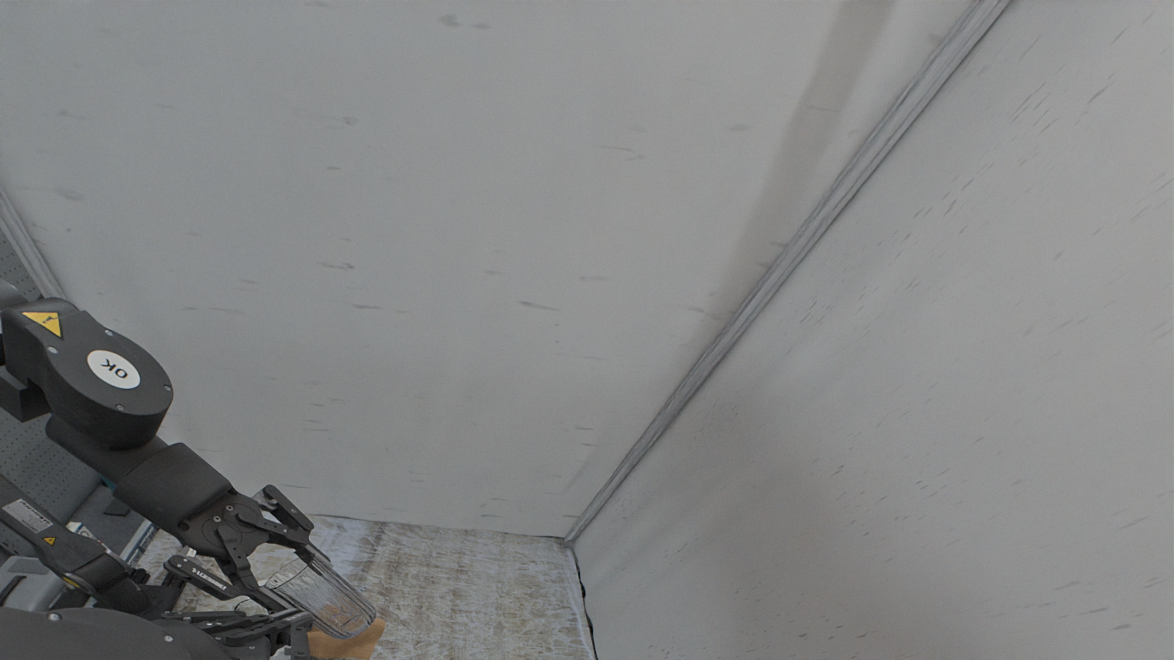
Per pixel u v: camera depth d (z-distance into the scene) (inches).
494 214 18.42
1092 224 10.58
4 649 4.77
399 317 22.44
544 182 17.40
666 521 25.97
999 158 12.50
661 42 14.05
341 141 16.71
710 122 15.64
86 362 8.36
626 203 17.80
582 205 17.89
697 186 17.23
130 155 17.39
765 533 18.68
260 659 10.05
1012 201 12.18
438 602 33.52
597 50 14.32
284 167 17.43
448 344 23.61
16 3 14.13
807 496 16.98
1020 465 11.29
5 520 20.02
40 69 15.41
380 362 24.74
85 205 18.97
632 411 26.79
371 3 13.76
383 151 16.81
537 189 17.62
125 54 15.03
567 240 19.00
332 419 28.84
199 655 8.67
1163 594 8.88
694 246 18.97
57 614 5.43
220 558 13.39
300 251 20.06
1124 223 10.07
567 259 19.65
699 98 15.13
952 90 13.90
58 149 17.36
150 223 19.43
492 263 20.11
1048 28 11.88
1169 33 9.86
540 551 38.01
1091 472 10.09
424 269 20.46
